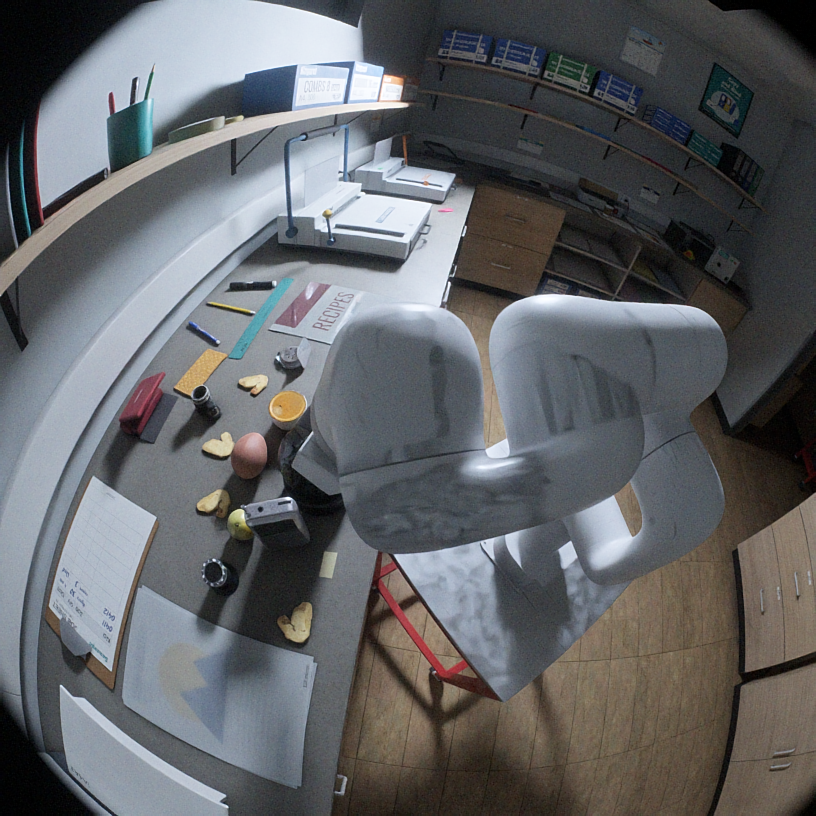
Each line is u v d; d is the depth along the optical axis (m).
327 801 0.234
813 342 1.374
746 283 2.049
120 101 0.143
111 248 0.345
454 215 1.269
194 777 0.184
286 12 0.297
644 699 1.074
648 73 1.174
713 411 2.427
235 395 0.582
